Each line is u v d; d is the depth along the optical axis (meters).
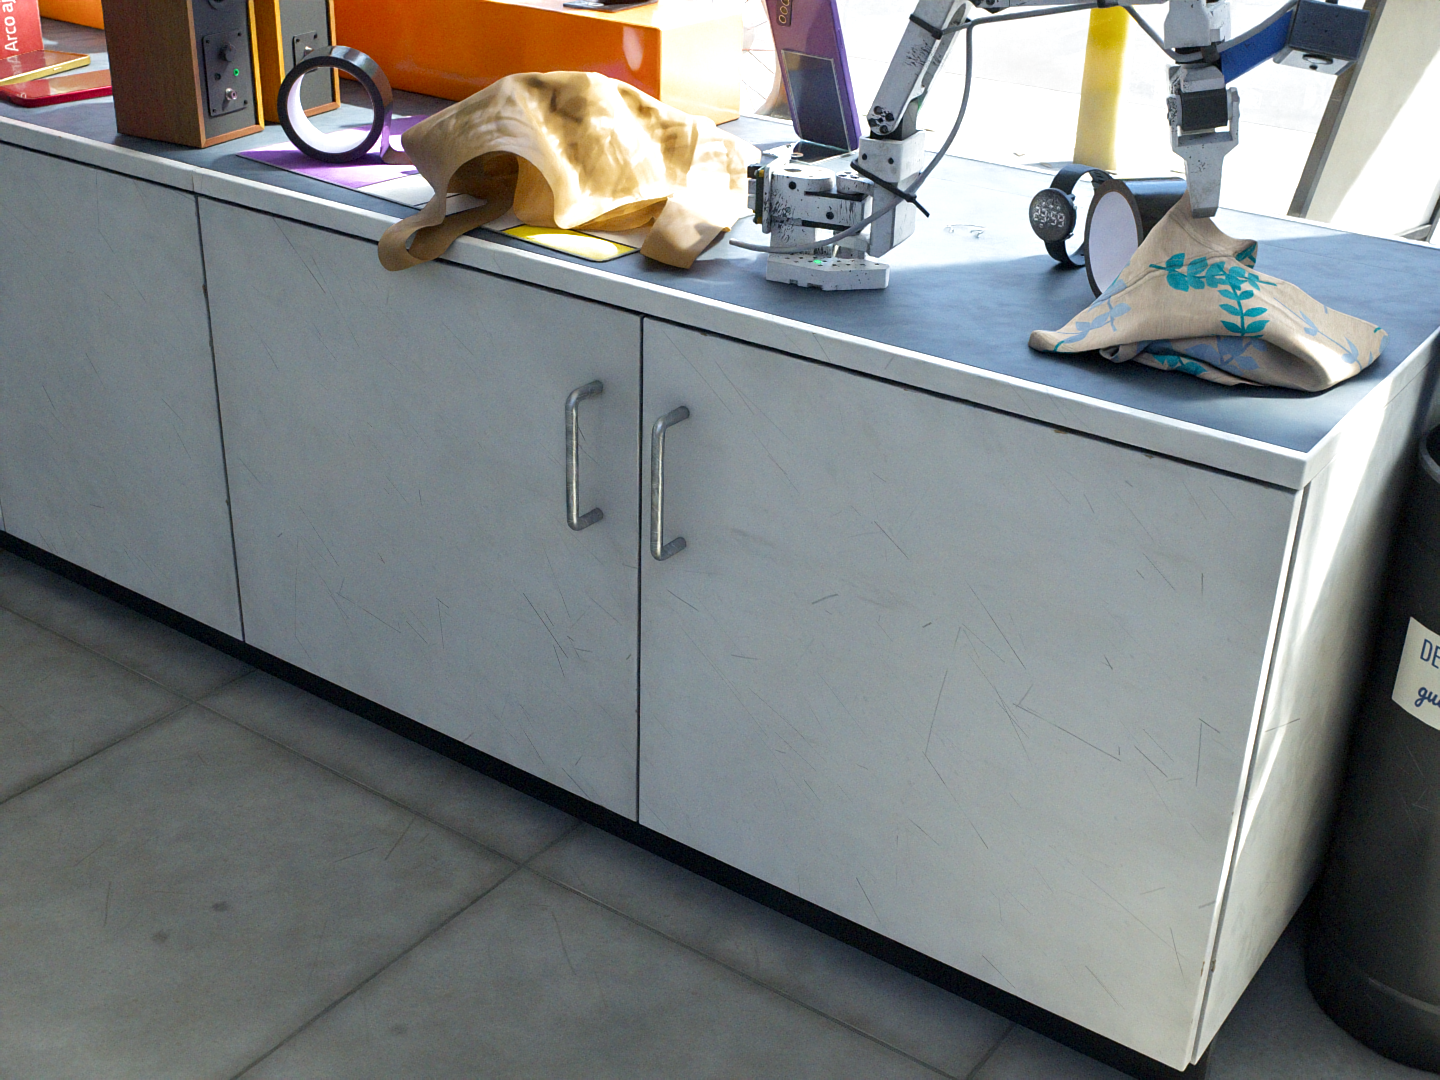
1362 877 1.352
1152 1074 1.338
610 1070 1.342
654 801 1.482
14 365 1.830
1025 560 1.176
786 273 1.298
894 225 1.270
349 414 1.537
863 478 1.232
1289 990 1.446
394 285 1.444
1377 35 2.467
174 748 1.719
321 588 1.652
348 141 1.600
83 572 1.998
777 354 1.238
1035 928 1.286
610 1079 1.333
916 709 1.278
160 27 1.571
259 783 1.670
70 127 1.667
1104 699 1.179
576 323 1.340
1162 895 1.208
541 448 1.411
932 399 1.174
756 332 1.239
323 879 1.541
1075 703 1.194
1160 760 1.170
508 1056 1.352
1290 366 1.137
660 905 1.523
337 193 1.486
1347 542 1.189
